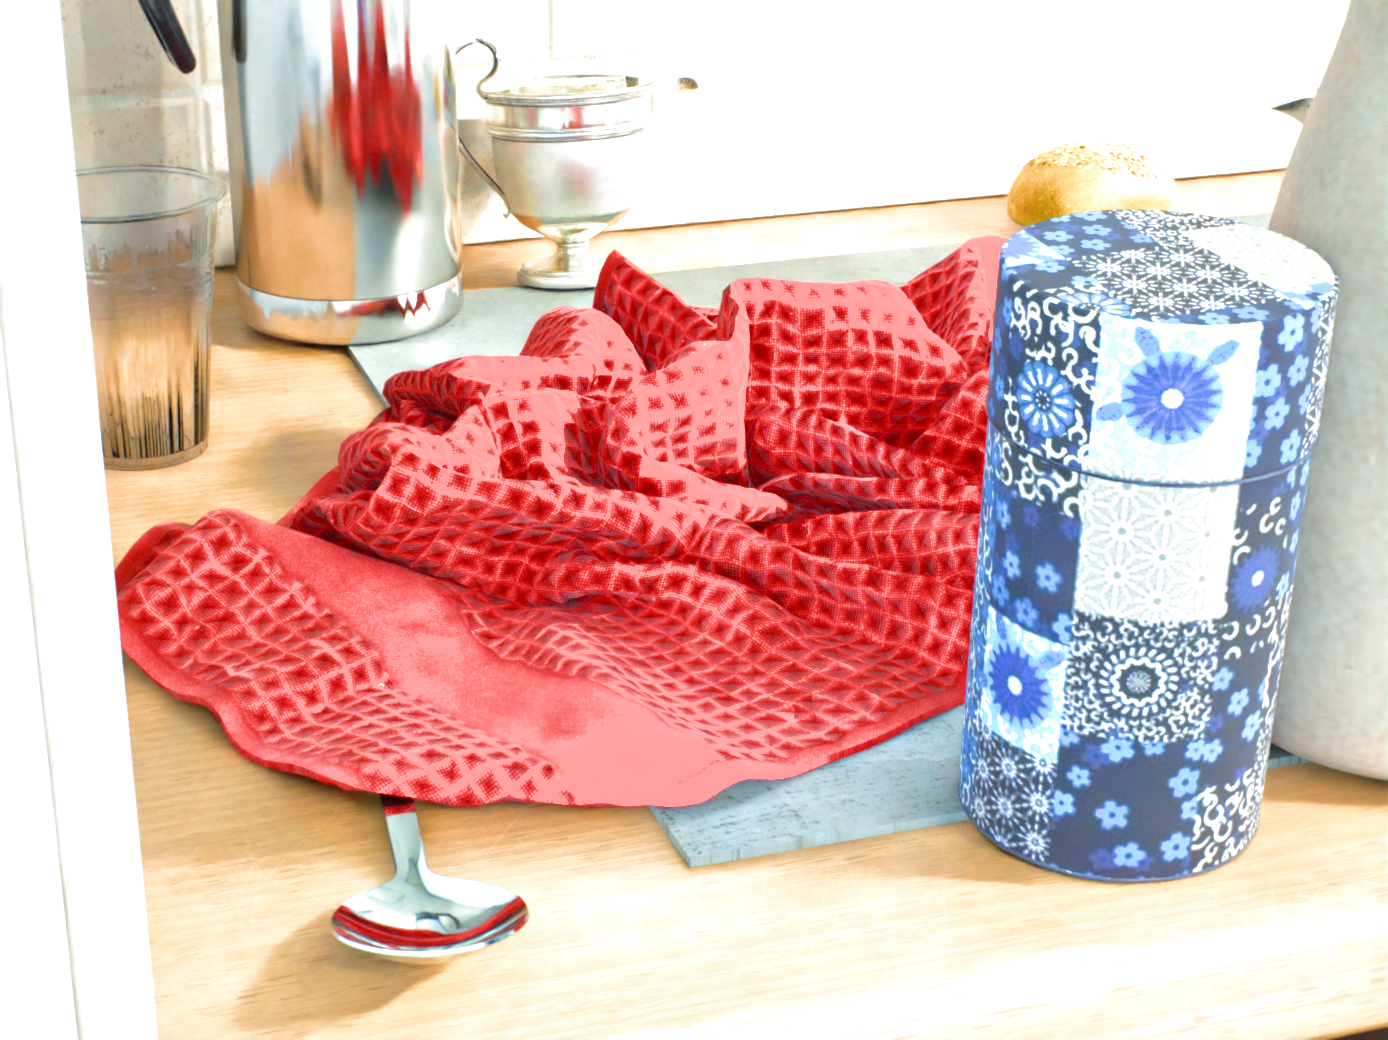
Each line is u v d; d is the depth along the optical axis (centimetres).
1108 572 57.6
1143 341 54.9
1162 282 57.0
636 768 64.2
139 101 104.6
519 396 77.8
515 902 58.5
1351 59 61.6
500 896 59.2
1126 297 56.1
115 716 42.0
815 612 73.5
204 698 68.2
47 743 41.9
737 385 78.4
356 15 92.9
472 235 111.4
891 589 71.6
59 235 38.8
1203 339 54.7
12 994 42.5
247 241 97.7
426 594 73.0
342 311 97.0
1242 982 59.5
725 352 77.8
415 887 60.6
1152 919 59.6
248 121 95.4
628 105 102.5
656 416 77.4
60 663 41.3
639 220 113.7
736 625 72.1
